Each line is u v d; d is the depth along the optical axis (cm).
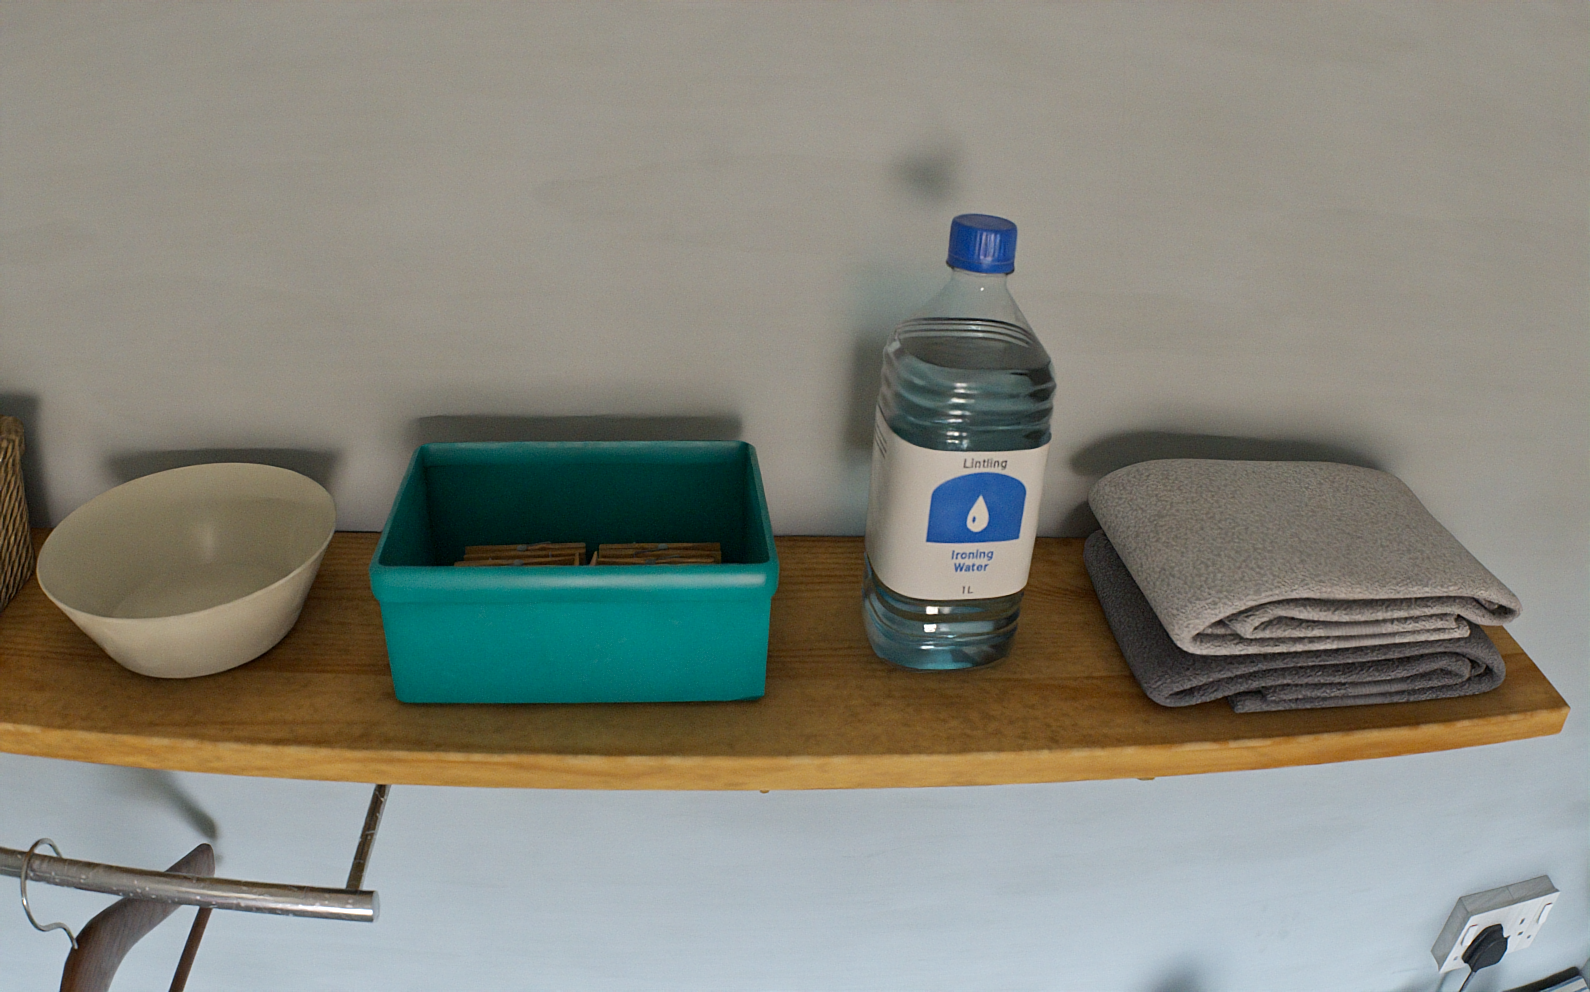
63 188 63.3
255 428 71.8
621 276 68.8
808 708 61.0
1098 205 68.2
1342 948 103.1
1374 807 93.7
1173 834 92.7
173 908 74.7
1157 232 69.1
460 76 62.7
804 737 58.9
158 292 67.1
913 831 90.3
